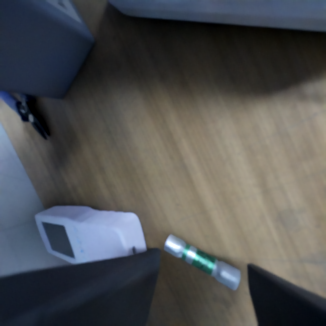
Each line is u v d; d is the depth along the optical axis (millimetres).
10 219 205
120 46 106
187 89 93
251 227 96
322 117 69
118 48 107
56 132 168
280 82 73
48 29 91
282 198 84
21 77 108
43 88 125
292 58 69
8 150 229
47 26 90
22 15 80
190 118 97
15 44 90
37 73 112
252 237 98
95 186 160
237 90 81
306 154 75
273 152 81
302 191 79
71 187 183
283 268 94
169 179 116
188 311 143
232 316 121
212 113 90
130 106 115
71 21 99
